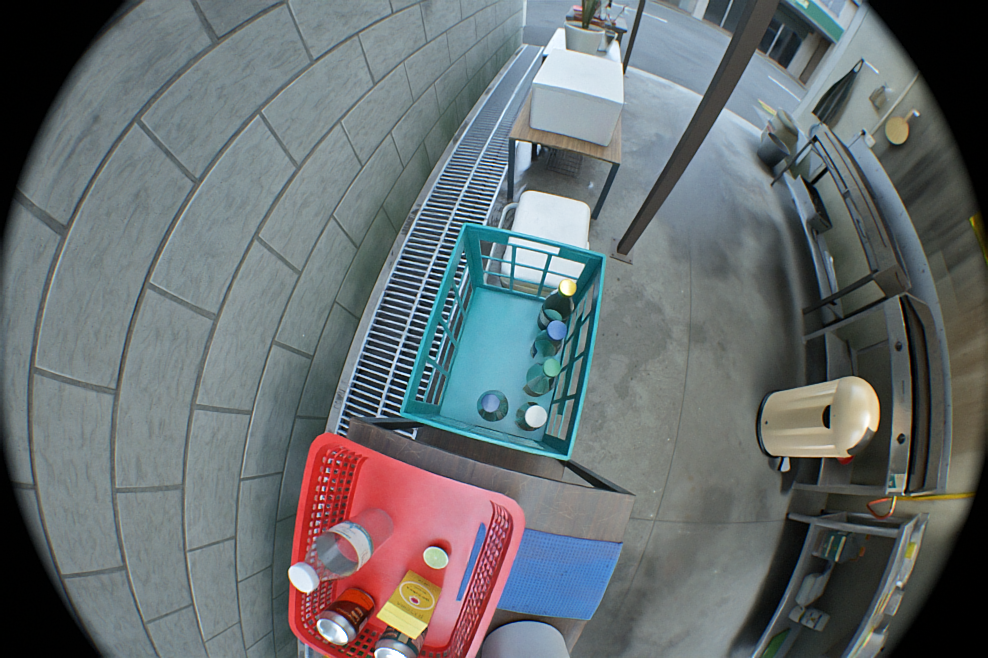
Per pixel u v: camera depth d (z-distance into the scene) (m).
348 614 0.275
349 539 0.272
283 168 0.533
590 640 0.798
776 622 0.491
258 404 0.671
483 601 0.289
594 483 0.594
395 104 0.853
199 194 0.330
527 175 1.376
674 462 1.008
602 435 1.051
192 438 0.423
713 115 0.466
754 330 1.143
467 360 0.814
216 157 0.331
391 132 0.923
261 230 0.548
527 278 0.851
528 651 0.258
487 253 1.254
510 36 1.592
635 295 1.194
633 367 1.115
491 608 0.267
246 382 0.613
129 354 0.243
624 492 0.413
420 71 0.877
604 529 0.389
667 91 1.737
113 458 0.179
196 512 0.402
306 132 0.547
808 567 0.562
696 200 1.351
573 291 0.586
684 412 1.059
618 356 1.128
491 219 1.302
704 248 1.262
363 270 1.098
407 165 1.145
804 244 1.306
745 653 0.592
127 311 0.228
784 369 1.080
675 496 0.970
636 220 1.015
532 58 1.827
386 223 1.153
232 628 0.378
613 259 1.240
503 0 1.131
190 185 0.298
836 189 0.979
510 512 0.302
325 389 1.026
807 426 0.695
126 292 0.218
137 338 0.261
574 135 0.955
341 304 1.020
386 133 0.894
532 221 0.901
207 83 0.203
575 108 0.830
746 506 0.920
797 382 1.057
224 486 0.525
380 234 1.137
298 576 0.186
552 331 0.589
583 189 1.350
